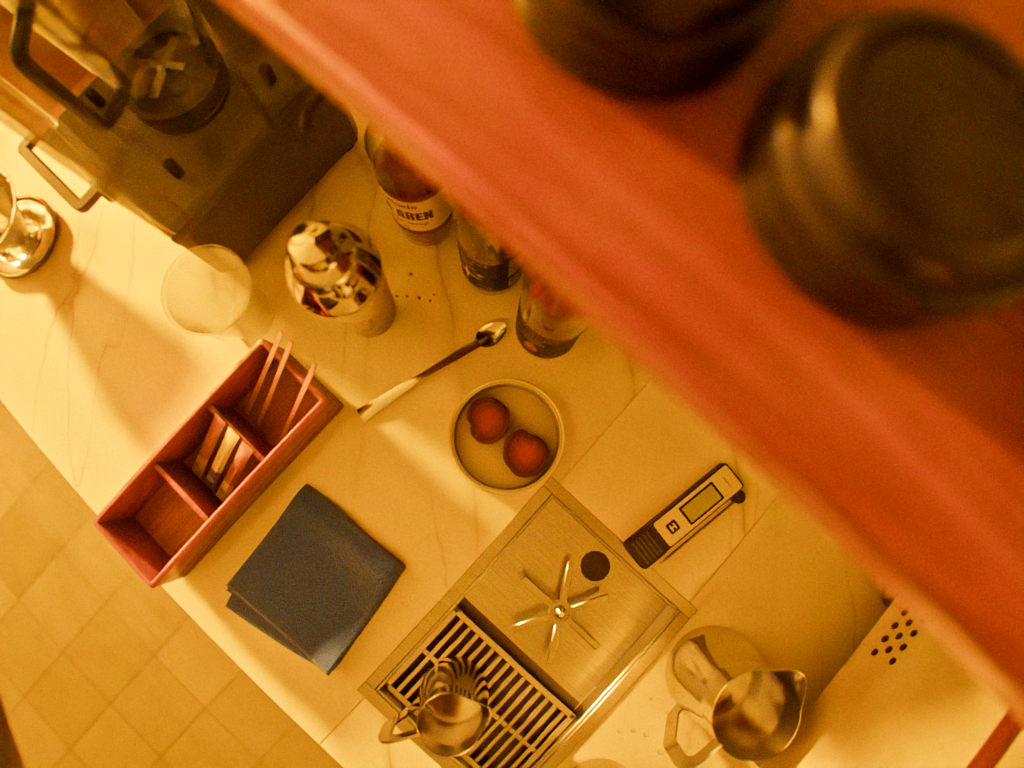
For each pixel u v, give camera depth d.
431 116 0.184
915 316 0.159
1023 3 0.194
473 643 0.688
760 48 0.188
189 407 0.690
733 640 0.613
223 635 0.656
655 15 0.152
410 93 0.185
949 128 0.146
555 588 0.697
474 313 0.707
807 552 0.673
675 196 0.181
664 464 0.685
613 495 0.680
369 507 0.677
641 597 0.696
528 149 0.182
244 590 0.641
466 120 0.183
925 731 0.436
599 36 0.160
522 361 0.700
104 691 1.503
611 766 0.622
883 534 0.168
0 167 0.730
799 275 0.171
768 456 0.175
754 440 0.174
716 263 0.178
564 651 0.688
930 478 0.170
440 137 0.183
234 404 0.677
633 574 0.700
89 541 1.557
